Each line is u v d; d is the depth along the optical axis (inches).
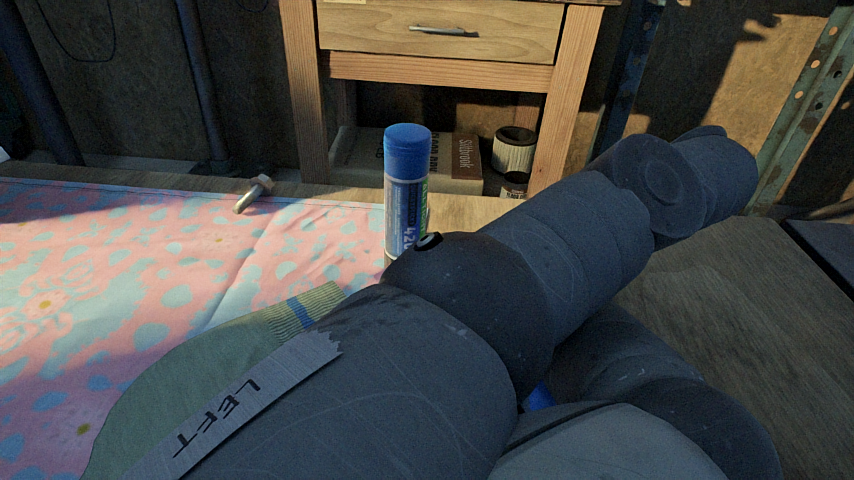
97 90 78.59
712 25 66.19
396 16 47.51
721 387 9.33
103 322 9.92
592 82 72.07
